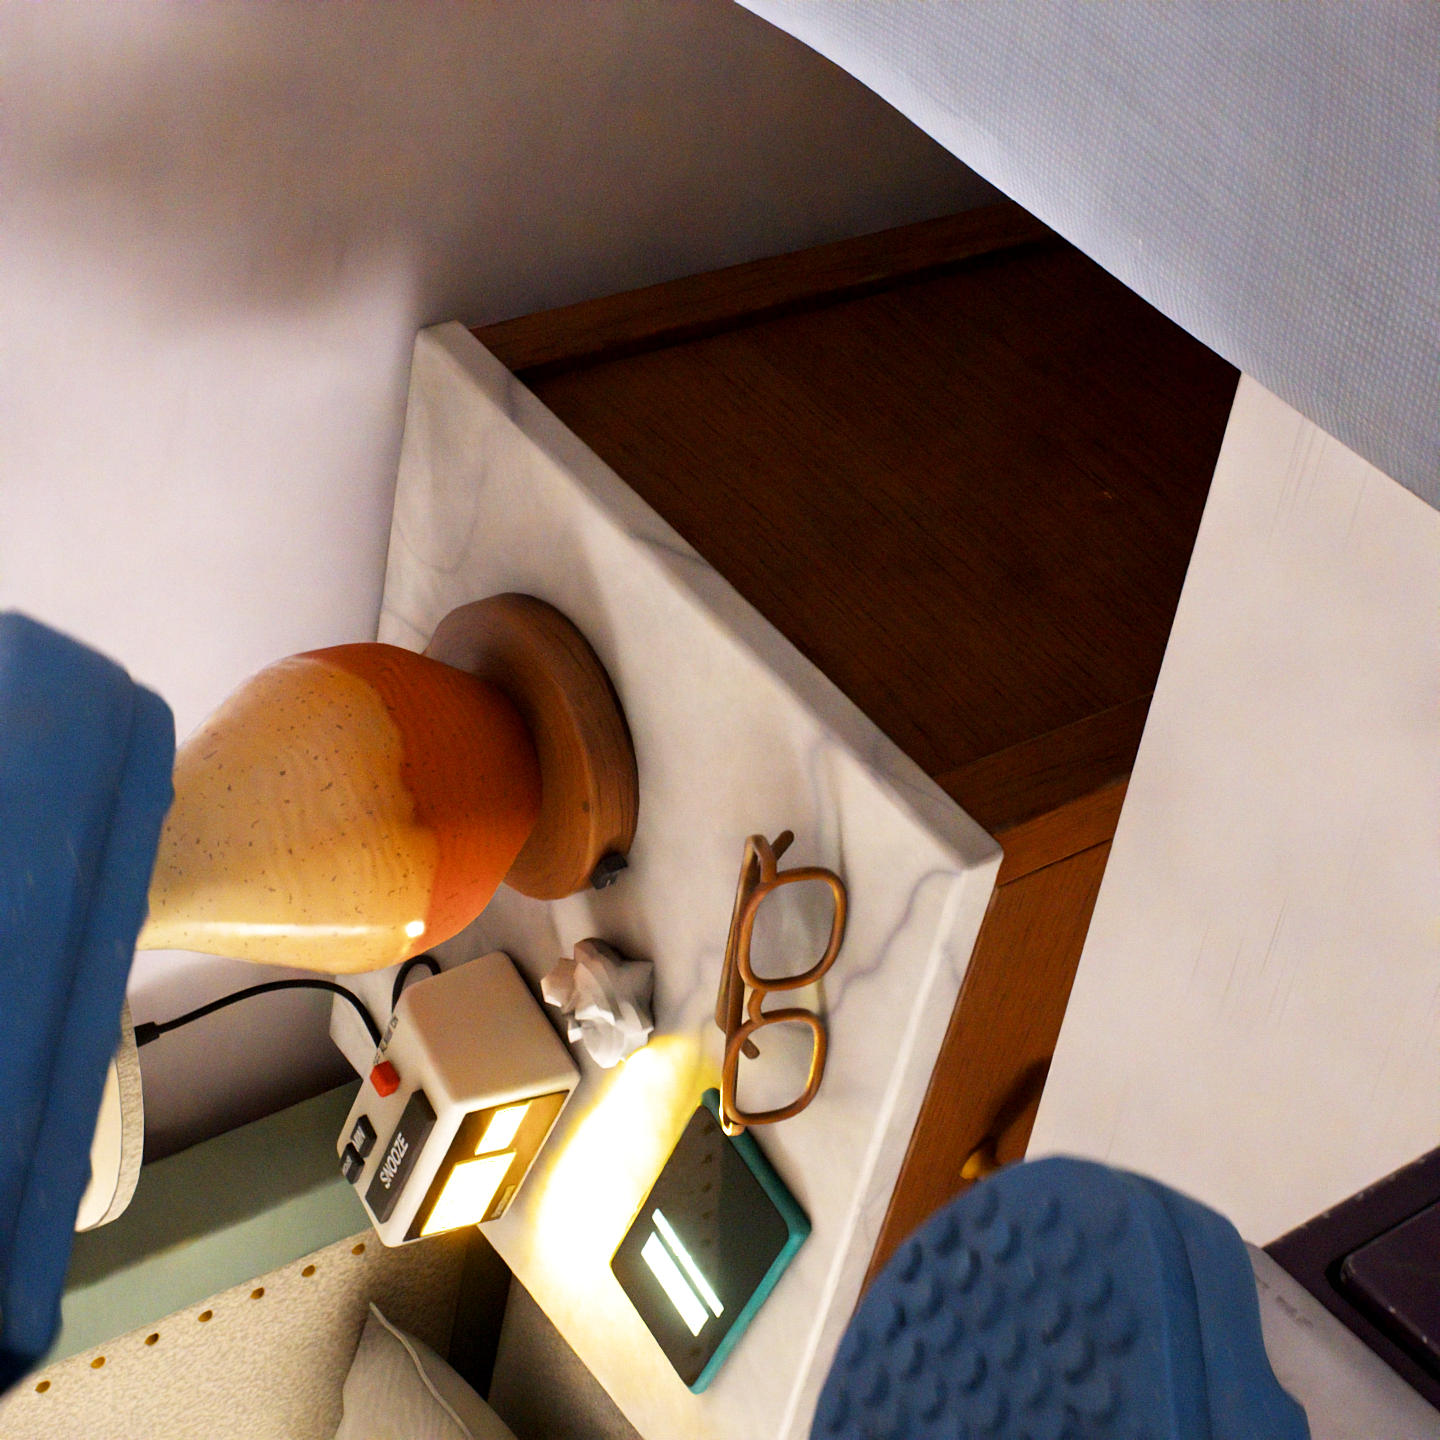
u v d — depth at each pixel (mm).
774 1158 1111
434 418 1165
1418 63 364
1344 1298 482
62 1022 133
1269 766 683
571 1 1138
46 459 1116
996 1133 1148
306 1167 1416
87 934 138
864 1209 1079
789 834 1027
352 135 1111
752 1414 1184
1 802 139
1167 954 733
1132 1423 171
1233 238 397
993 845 971
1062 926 1068
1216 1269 180
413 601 1224
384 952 1074
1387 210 375
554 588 1125
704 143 1239
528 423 1117
